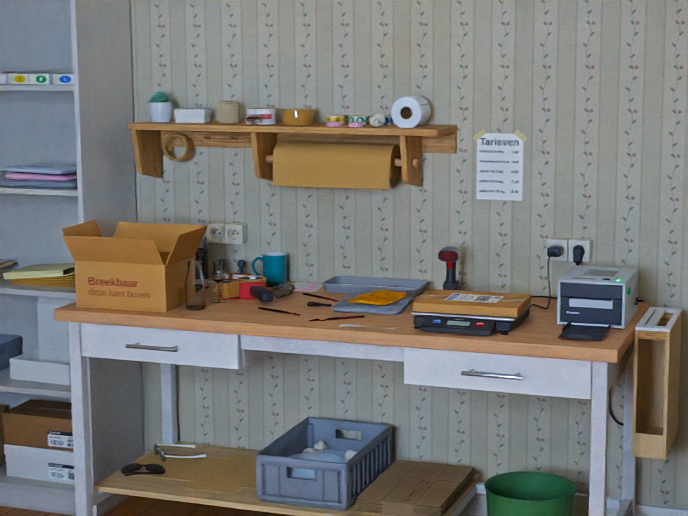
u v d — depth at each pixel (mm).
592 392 3691
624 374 4335
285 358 4730
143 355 4147
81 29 4419
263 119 4456
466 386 3810
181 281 4231
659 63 4150
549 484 4184
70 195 4506
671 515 4341
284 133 4580
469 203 4421
